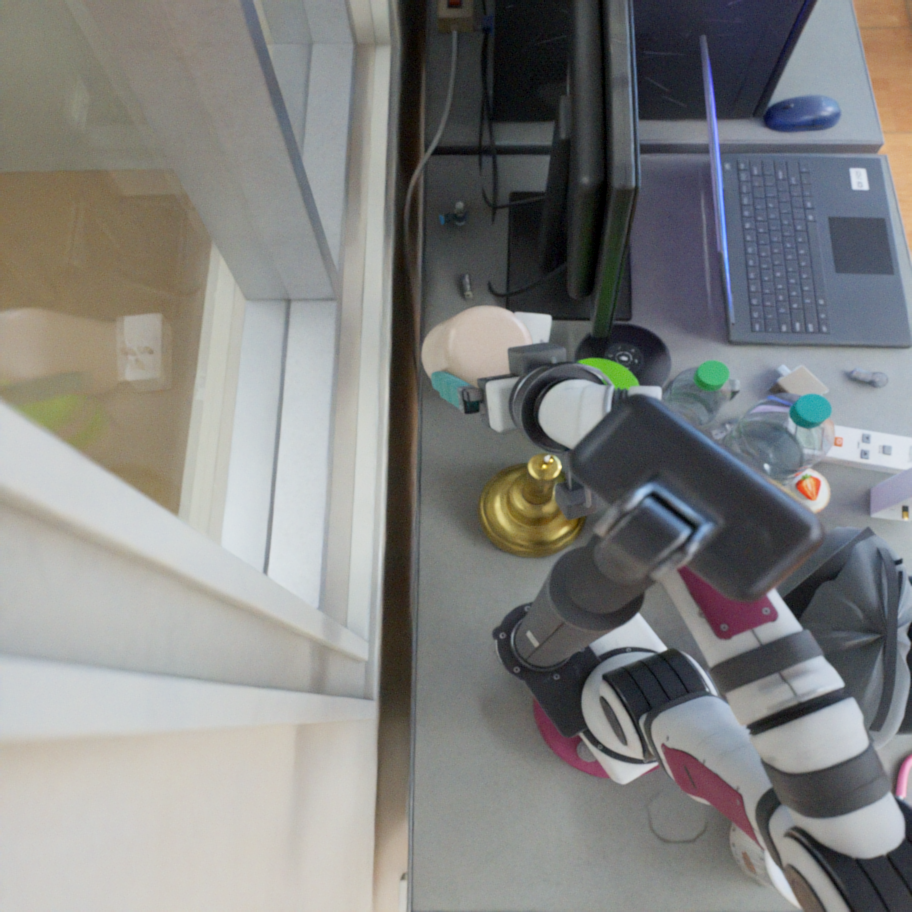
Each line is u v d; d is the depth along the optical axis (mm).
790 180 1215
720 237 920
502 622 830
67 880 234
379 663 1026
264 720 371
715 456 330
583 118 785
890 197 1224
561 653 626
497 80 1192
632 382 959
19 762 211
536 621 560
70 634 213
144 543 244
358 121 953
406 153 1465
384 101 959
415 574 1043
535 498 943
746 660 412
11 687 167
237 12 493
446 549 1052
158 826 304
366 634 751
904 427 1098
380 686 1037
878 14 2323
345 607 761
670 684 675
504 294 1151
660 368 1097
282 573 743
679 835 934
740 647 417
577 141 783
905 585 863
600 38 821
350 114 934
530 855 930
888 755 958
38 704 177
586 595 410
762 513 323
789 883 420
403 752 1377
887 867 379
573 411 503
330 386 806
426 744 972
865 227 1186
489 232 1215
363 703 704
